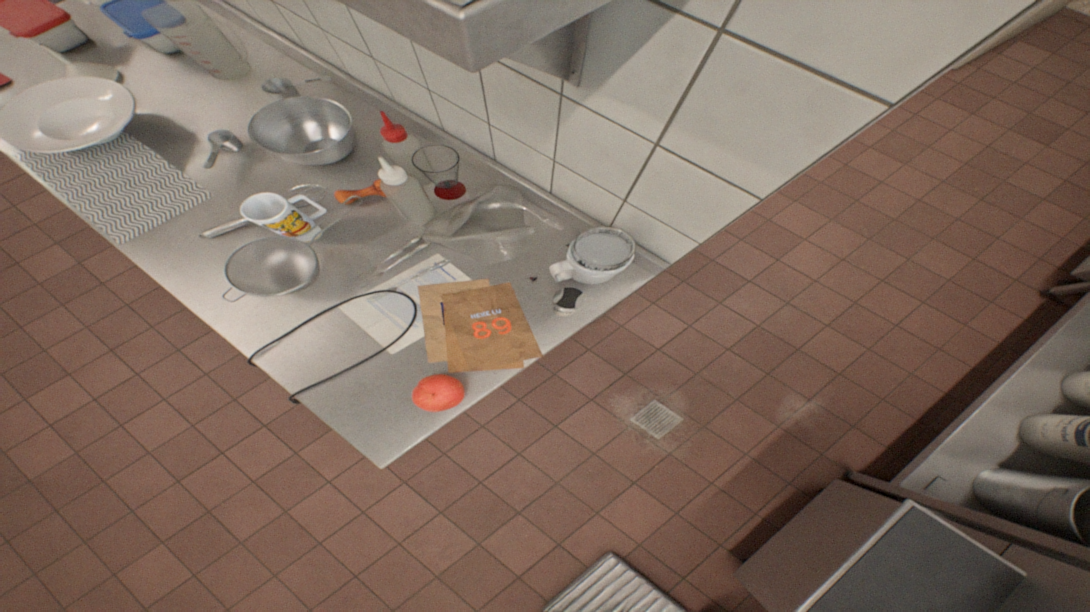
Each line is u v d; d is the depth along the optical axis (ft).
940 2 0.671
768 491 4.509
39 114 2.626
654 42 1.063
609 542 4.366
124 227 2.505
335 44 2.360
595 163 1.760
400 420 2.105
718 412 4.795
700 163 1.357
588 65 1.279
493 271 2.376
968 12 0.661
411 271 2.382
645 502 4.489
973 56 6.180
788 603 3.271
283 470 4.650
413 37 0.574
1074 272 4.936
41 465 4.703
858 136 6.084
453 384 1.969
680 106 1.202
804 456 4.623
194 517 4.501
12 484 4.639
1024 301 5.196
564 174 2.028
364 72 2.462
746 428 4.732
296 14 2.335
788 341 5.066
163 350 5.137
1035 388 4.218
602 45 1.176
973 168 5.869
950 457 4.010
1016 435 4.070
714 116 1.154
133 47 3.017
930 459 4.007
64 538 4.450
